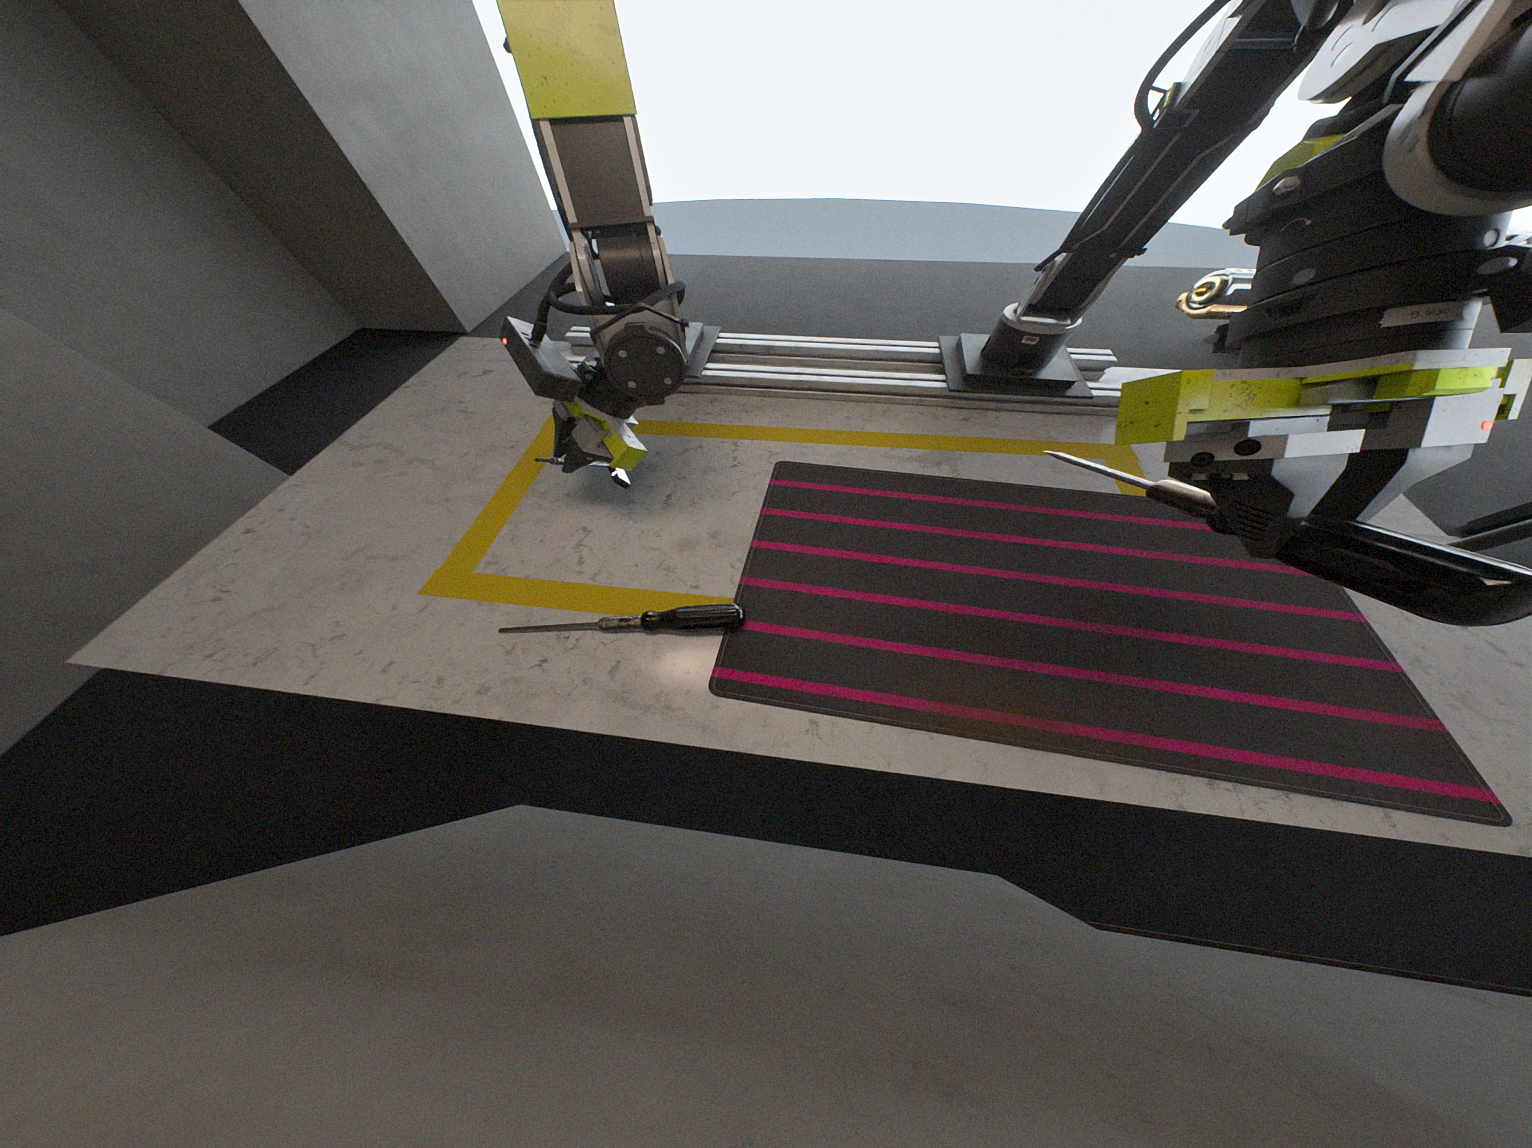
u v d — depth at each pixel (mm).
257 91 1442
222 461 1295
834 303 2421
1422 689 369
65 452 1015
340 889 413
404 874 468
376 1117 194
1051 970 436
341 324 2221
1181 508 241
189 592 452
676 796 920
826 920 491
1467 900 794
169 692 1081
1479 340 2050
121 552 1124
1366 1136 261
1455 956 748
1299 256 165
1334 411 190
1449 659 385
